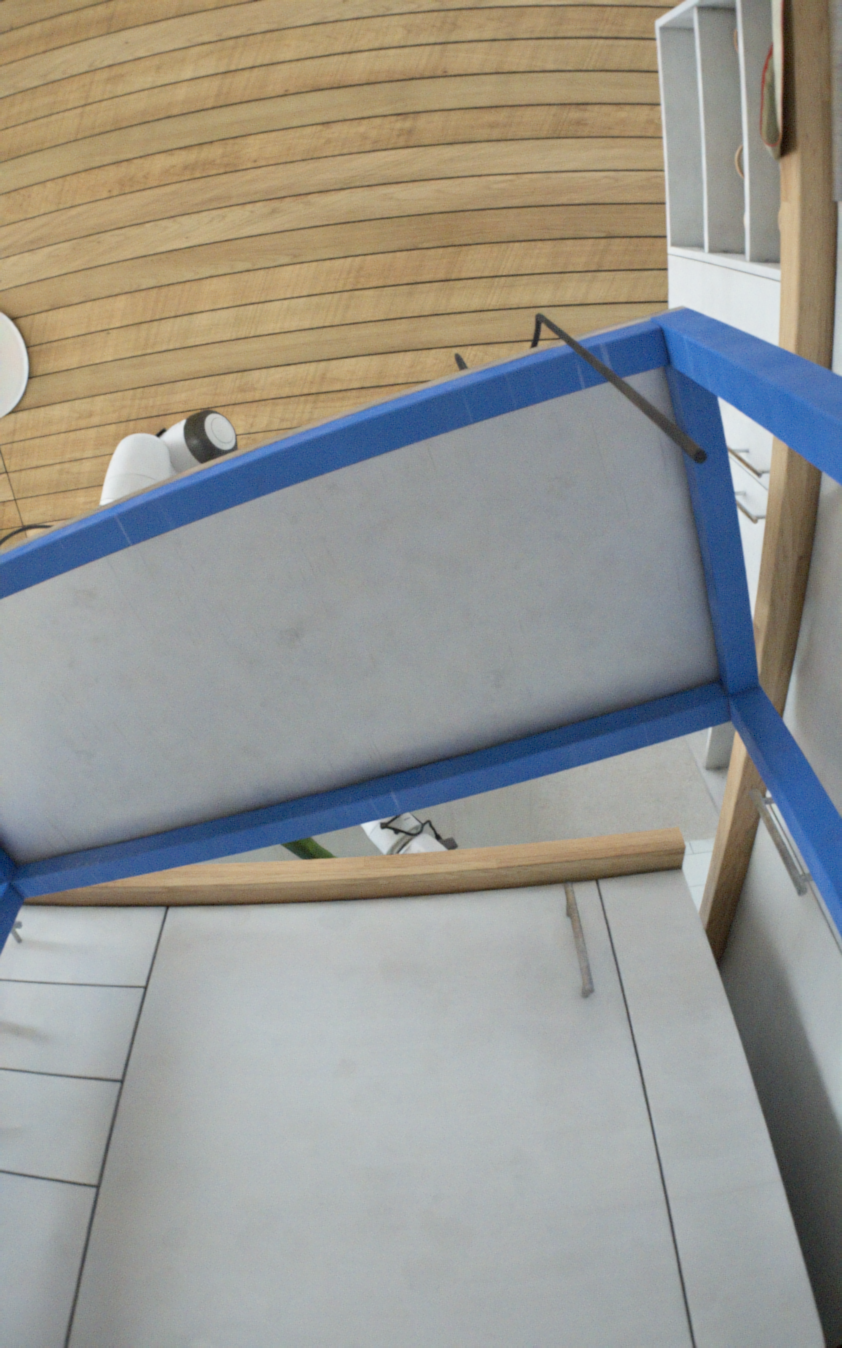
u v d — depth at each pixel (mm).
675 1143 691
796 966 848
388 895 1045
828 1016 750
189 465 1291
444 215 2030
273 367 2264
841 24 442
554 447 692
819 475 730
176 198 1986
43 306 2133
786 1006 873
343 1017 883
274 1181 703
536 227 2044
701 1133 695
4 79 1751
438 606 777
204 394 2302
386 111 1871
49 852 970
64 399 2293
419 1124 753
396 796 861
